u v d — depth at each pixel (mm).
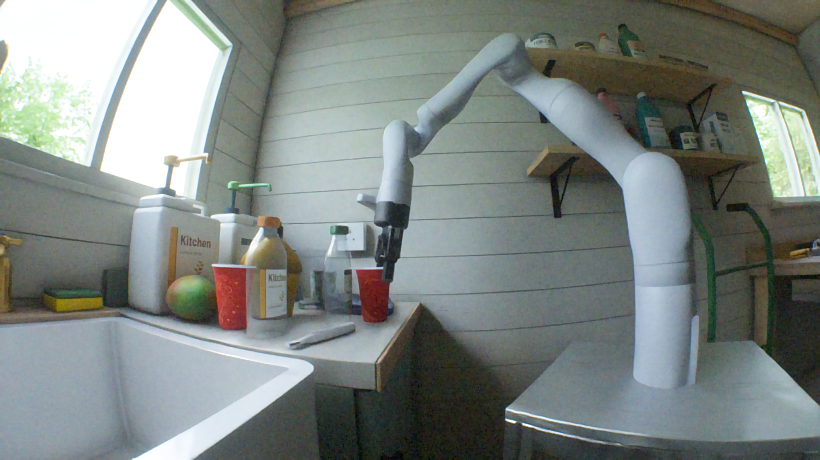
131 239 410
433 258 825
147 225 410
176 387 267
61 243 277
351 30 1024
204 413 257
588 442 215
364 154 908
